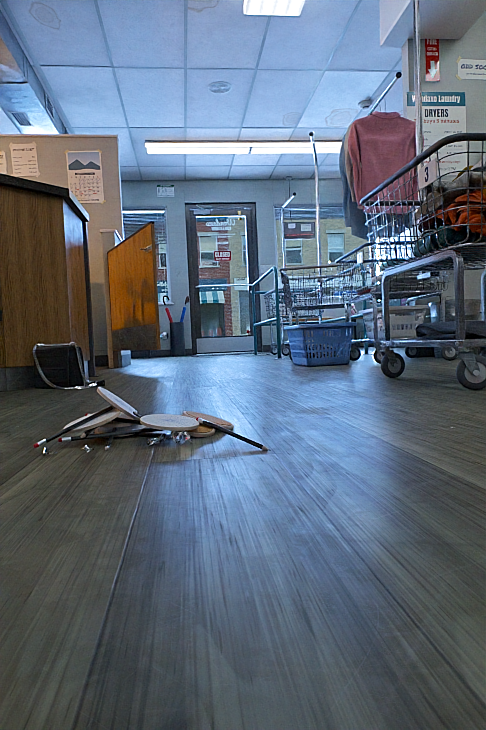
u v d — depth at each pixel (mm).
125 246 3614
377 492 548
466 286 3614
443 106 3547
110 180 4670
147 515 508
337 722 225
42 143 4594
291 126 5752
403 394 1431
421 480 586
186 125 5594
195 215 7584
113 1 3556
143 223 7375
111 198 4676
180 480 632
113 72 4459
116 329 3953
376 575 359
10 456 826
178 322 7252
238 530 456
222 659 272
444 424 936
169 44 4085
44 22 3749
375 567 372
